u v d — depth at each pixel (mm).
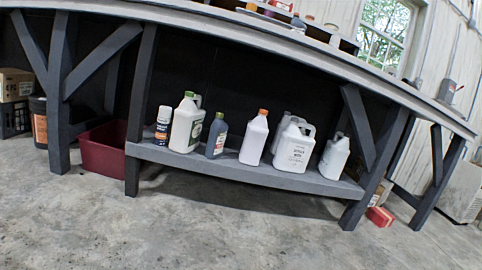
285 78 1517
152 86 1427
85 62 749
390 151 1033
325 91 1580
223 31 722
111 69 1264
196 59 1407
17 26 622
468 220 1565
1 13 973
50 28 1155
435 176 1205
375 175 1070
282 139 1061
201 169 934
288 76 1515
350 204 1192
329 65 803
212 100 1511
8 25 1048
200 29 710
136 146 867
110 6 639
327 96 1594
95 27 1227
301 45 775
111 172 1028
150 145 903
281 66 1486
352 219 1156
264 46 756
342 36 1201
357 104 950
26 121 1086
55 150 825
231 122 1578
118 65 1264
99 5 624
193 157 923
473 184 1484
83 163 993
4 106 842
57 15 637
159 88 1438
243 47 1226
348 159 1801
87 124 1088
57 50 687
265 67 1477
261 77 1497
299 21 1033
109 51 752
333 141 1201
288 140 1017
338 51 778
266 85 1519
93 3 622
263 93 1536
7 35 1074
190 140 923
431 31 1484
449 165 1170
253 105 1556
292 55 776
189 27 703
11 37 1091
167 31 1233
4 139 881
